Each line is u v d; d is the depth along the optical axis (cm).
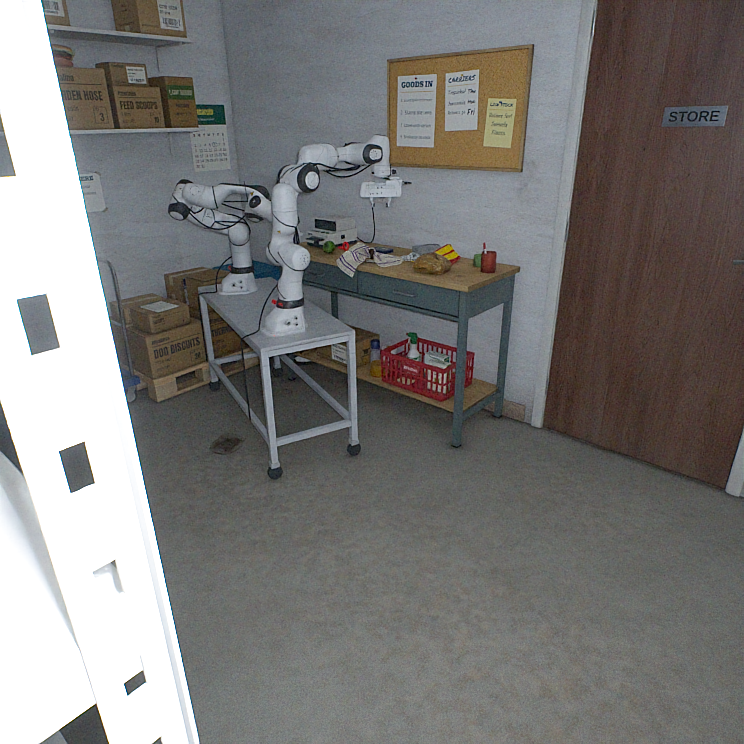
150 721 24.0
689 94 215.4
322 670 173.0
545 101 251.6
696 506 242.8
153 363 335.1
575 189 255.1
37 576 24.2
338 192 352.4
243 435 304.2
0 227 15.1
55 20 280.8
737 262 217.0
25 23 14.4
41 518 18.1
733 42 201.9
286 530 232.7
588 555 216.6
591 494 251.7
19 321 16.1
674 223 232.7
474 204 291.4
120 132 315.9
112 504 19.9
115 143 344.0
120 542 20.5
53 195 15.9
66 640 21.2
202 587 204.8
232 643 182.5
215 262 418.6
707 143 216.5
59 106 15.2
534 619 189.3
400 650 179.1
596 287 262.8
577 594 199.0
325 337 250.9
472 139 279.0
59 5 280.5
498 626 187.0
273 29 345.9
